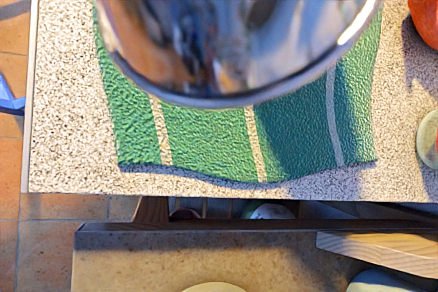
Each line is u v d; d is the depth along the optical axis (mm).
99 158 151
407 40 204
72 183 148
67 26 144
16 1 890
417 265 195
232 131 169
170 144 158
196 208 771
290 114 179
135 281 198
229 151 168
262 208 717
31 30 140
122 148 151
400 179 208
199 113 163
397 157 206
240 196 174
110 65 147
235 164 168
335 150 187
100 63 146
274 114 176
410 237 237
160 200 385
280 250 228
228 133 168
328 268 242
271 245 226
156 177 160
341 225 260
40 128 143
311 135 184
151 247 200
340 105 188
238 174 169
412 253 198
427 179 215
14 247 922
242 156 170
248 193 176
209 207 781
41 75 142
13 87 899
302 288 236
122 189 155
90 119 149
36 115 142
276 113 176
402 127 206
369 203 522
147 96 154
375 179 202
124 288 197
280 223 250
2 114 895
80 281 189
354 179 197
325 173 190
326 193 191
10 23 888
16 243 923
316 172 188
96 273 191
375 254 210
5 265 917
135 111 152
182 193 164
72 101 146
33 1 140
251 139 172
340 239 225
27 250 932
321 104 185
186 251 207
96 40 145
